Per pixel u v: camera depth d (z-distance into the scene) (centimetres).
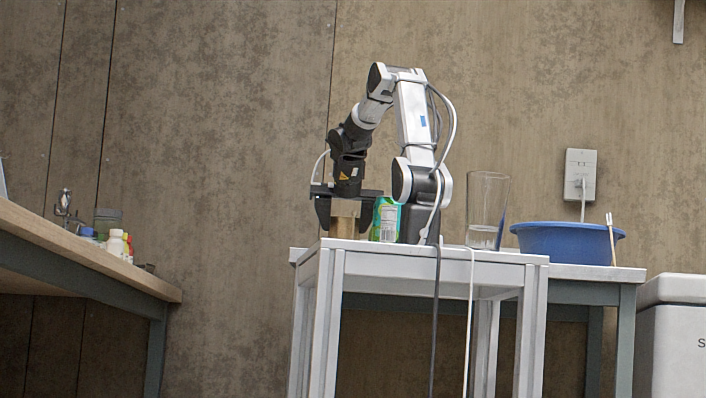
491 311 279.8
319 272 237.5
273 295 339.8
